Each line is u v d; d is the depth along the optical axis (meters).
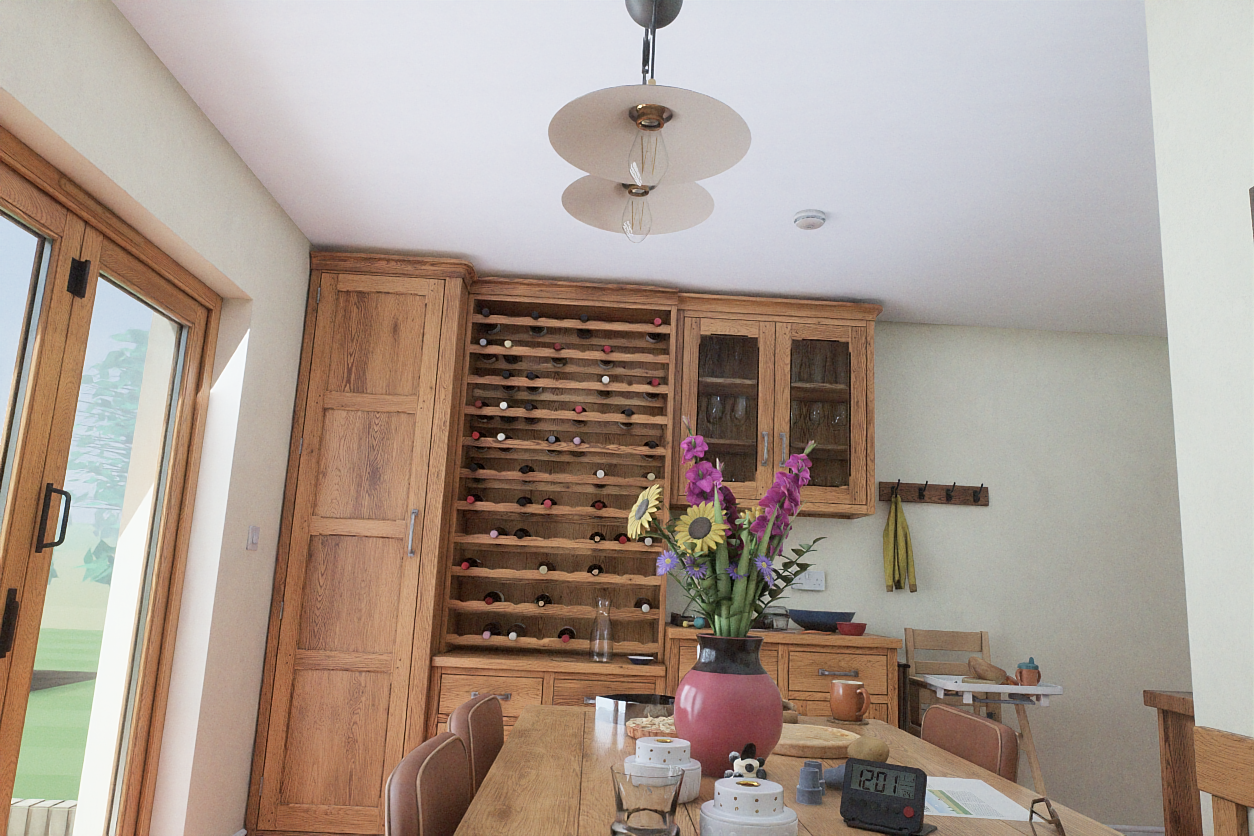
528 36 2.232
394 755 3.358
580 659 3.649
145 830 2.771
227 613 3.053
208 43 2.327
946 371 4.345
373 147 2.851
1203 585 1.629
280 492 3.501
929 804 1.347
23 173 2.043
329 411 3.602
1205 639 1.616
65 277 2.243
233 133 2.803
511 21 2.175
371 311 3.686
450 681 3.473
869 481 3.893
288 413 3.544
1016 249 3.423
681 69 2.343
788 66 2.307
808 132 2.631
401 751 3.362
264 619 3.402
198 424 2.988
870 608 4.119
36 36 1.897
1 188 1.991
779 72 2.335
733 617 1.522
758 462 3.890
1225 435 1.592
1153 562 4.208
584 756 1.595
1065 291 3.853
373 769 3.355
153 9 2.195
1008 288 3.849
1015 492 4.246
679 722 1.489
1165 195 1.802
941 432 4.287
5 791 2.116
